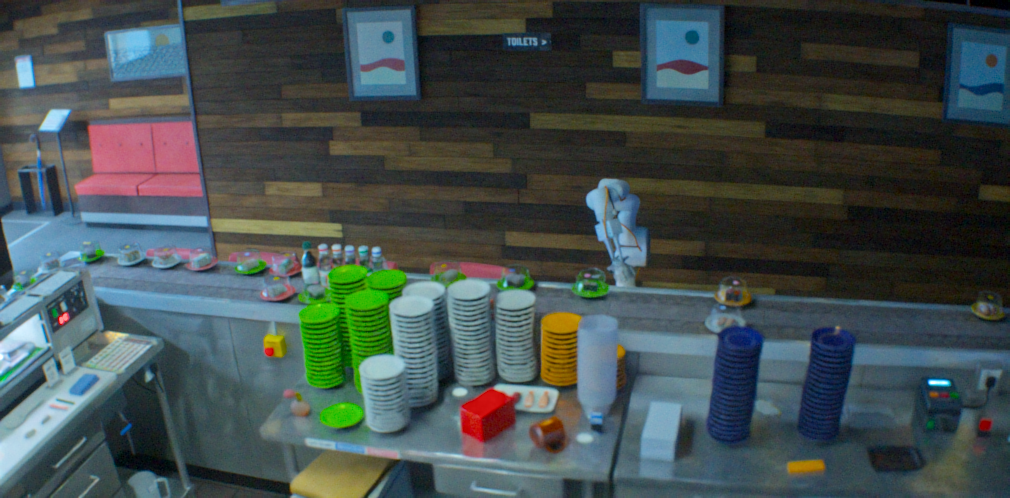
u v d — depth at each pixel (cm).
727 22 483.7
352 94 557.1
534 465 268.9
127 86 739.8
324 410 297.5
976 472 242.0
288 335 351.2
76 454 296.8
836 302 324.9
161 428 395.2
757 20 478.6
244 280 371.2
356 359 302.6
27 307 297.5
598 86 519.3
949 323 301.5
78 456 298.0
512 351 320.0
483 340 303.6
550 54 518.4
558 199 555.3
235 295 358.0
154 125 736.1
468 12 520.0
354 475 300.0
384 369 282.2
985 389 277.2
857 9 459.2
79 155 784.9
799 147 502.4
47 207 821.0
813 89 485.5
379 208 589.5
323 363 308.7
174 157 741.0
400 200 582.9
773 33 478.7
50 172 790.6
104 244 721.6
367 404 286.1
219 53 571.2
